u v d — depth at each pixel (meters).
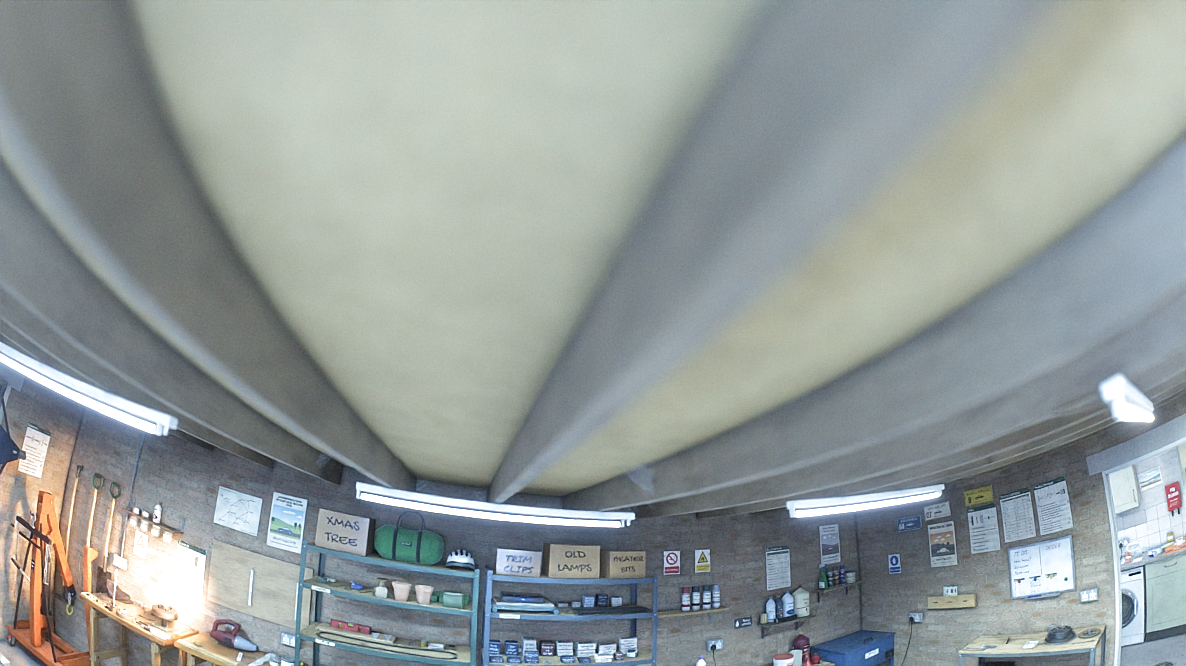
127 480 1.869
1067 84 0.207
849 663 2.606
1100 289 0.324
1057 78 0.207
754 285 0.271
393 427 1.375
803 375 0.838
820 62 0.176
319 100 0.295
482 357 0.784
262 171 0.358
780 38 0.212
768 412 1.066
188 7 0.176
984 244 0.431
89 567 1.232
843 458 1.426
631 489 1.880
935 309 0.585
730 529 3.469
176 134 0.283
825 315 0.616
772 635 3.071
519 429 1.267
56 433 1.464
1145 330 0.458
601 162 0.379
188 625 1.632
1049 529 1.860
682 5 0.242
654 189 0.408
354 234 0.465
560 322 0.655
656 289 0.358
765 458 1.036
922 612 2.716
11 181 0.209
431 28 0.253
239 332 0.515
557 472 2.031
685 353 0.367
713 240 0.271
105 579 1.372
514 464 1.279
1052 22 0.166
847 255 0.482
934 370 0.610
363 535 2.271
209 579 1.886
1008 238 0.412
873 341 0.693
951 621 2.391
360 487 1.925
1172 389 0.869
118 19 0.138
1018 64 0.214
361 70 0.276
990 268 0.474
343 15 0.230
